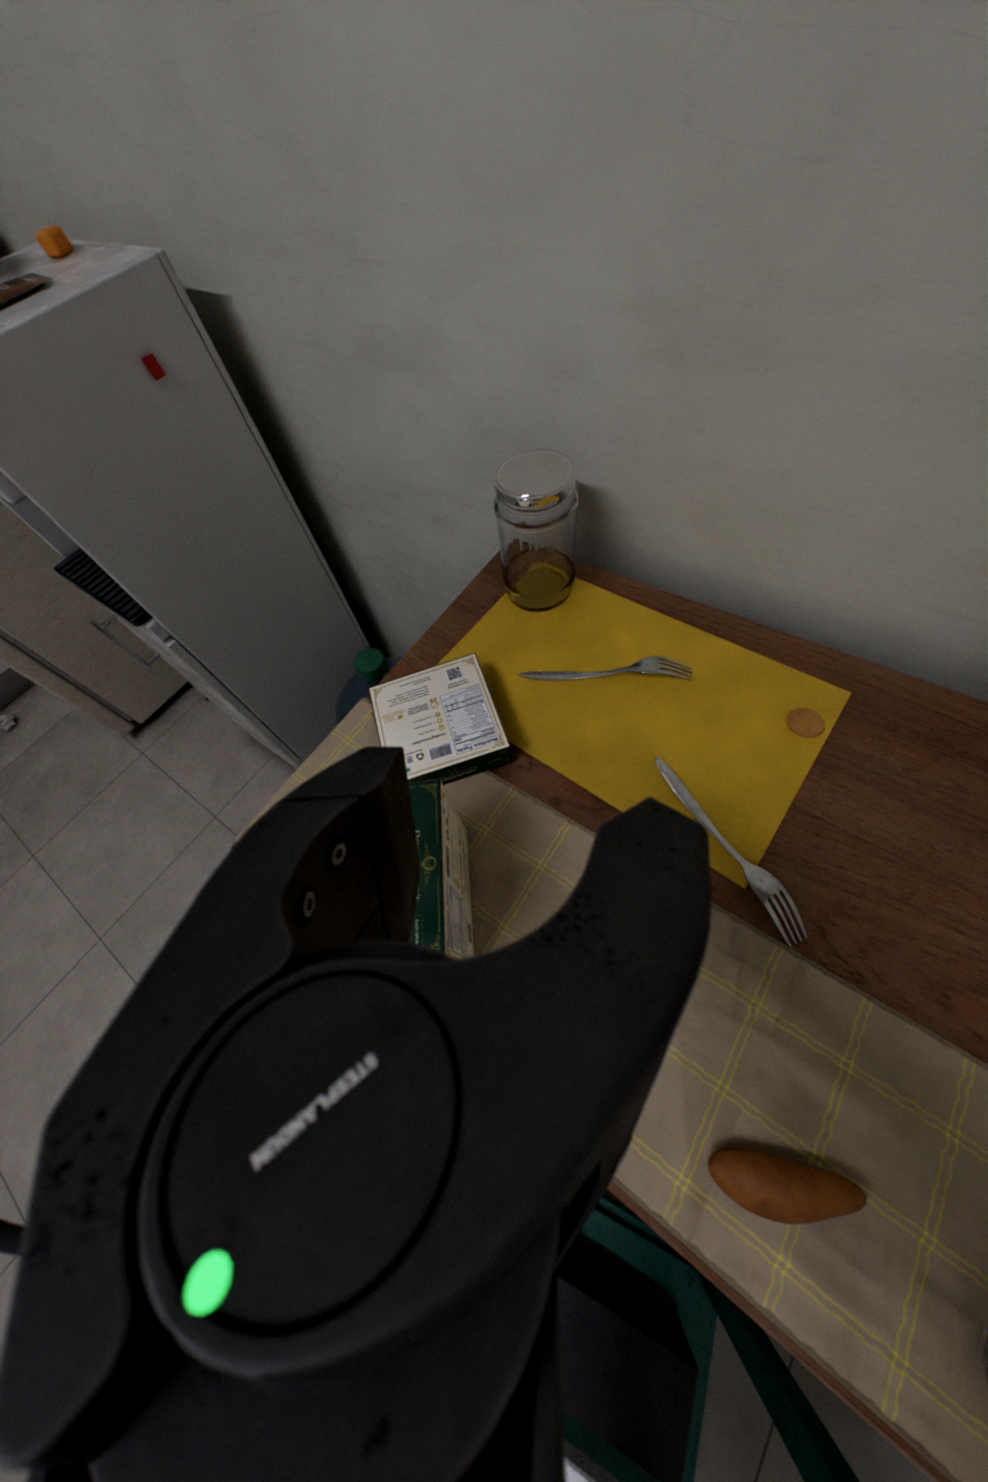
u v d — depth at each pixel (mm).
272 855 100
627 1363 565
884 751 460
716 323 392
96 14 496
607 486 566
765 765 468
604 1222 699
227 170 543
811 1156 329
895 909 395
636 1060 67
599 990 74
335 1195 56
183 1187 56
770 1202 301
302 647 1098
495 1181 56
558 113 353
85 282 581
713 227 351
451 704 513
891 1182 317
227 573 874
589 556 666
